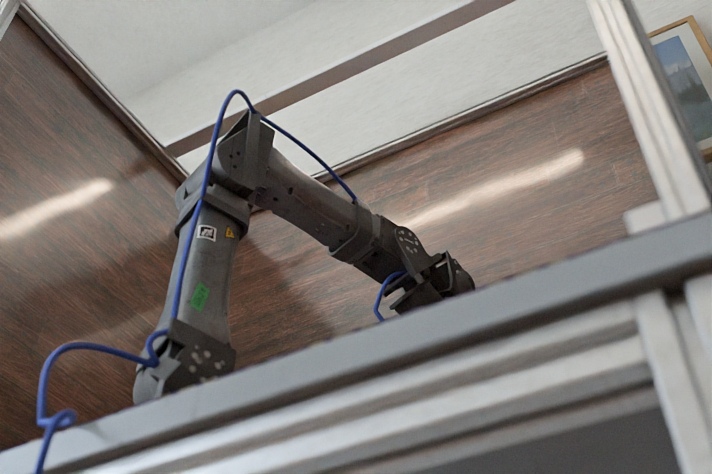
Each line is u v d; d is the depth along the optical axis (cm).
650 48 49.3
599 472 53.0
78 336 122.0
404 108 185.0
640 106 46.7
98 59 255.3
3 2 132.9
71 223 129.6
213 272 78.9
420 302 101.1
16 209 119.9
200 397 49.6
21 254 117.6
